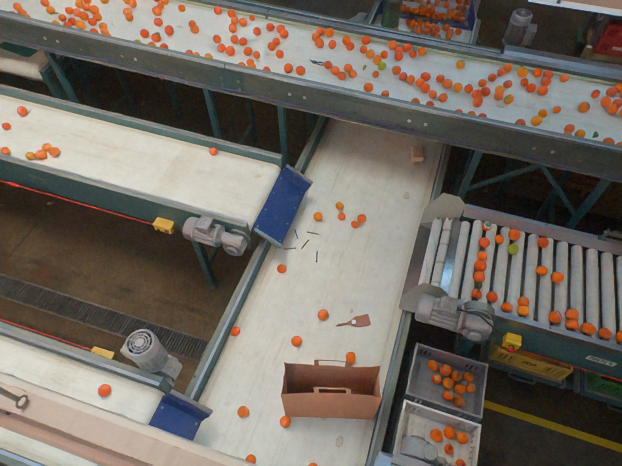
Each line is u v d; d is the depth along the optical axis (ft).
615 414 9.809
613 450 9.389
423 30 13.963
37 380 6.962
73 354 6.978
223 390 7.927
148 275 11.598
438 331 10.815
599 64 11.231
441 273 8.292
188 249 12.049
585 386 8.771
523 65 9.815
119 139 10.062
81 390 6.881
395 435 7.870
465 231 8.698
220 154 9.840
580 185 12.468
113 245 12.099
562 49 17.189
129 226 12.451
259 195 9.214
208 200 9.122
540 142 8.639
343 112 9.546
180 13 10.930
